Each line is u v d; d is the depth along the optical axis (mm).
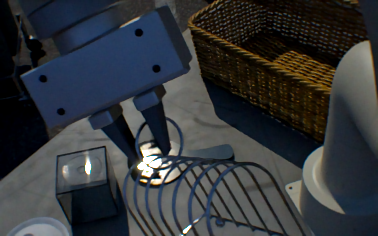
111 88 350
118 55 341
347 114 499
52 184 751
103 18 339
